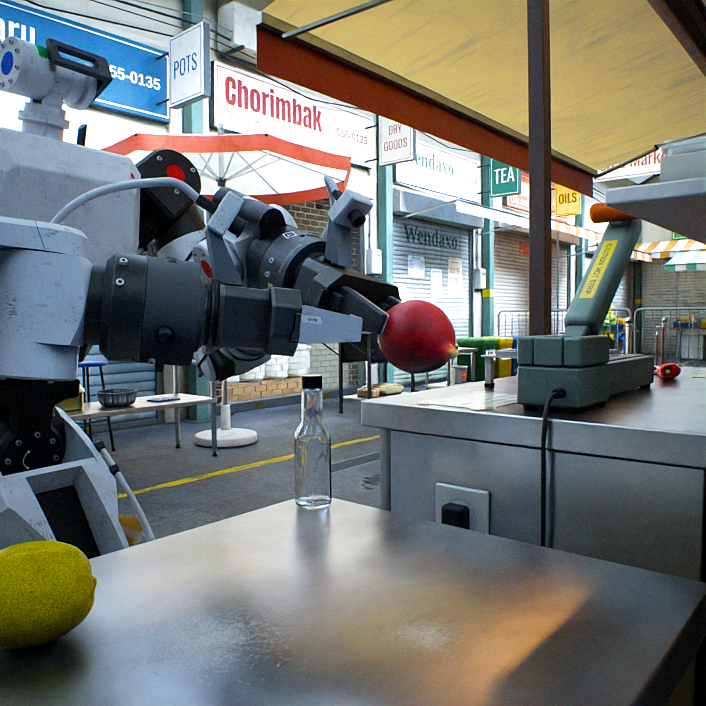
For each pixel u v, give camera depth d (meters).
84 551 0.846
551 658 0.438
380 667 0.431
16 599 0.428
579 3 3.041
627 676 0.412
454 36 3.177
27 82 0.760
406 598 0.540
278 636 0.476
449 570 0.600
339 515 0.775
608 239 1.043
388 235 8.314
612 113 4.499
